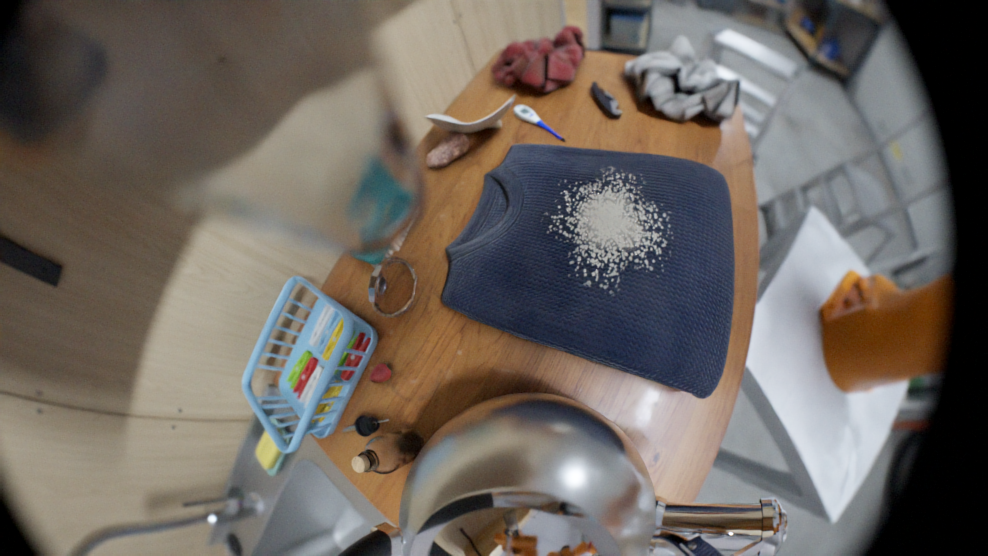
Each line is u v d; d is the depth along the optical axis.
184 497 0.225
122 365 0.156
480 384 0.264
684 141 0.282
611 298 0.207
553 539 0.076
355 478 0.257
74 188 0.088
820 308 0.159
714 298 0.164
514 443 0.127
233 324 0.293
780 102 0.411
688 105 0.261
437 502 0.112
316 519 0.403
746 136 0.239
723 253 0.174
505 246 0.287
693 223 0.191
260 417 0.248
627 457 0.113
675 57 0.287
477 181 0.383
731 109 0.222
